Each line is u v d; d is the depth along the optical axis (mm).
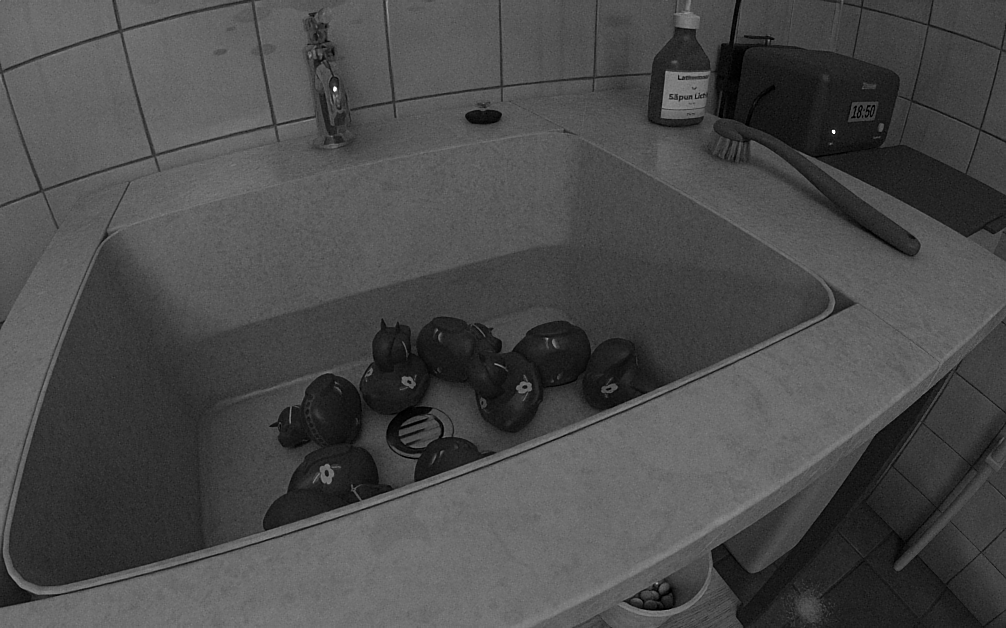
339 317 577
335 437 476
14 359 272
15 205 481
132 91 487
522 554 180
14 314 316
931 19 668
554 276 661
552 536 185
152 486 358
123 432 341
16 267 517
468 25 612
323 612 161
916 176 607
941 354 250
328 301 561
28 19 386
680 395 240
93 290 359
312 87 514
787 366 252
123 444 334
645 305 514
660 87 559
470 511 195
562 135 561
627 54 724
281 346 564
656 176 458
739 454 210
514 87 687
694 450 213
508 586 170
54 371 267
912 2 689
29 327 301
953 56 658
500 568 175
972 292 300
